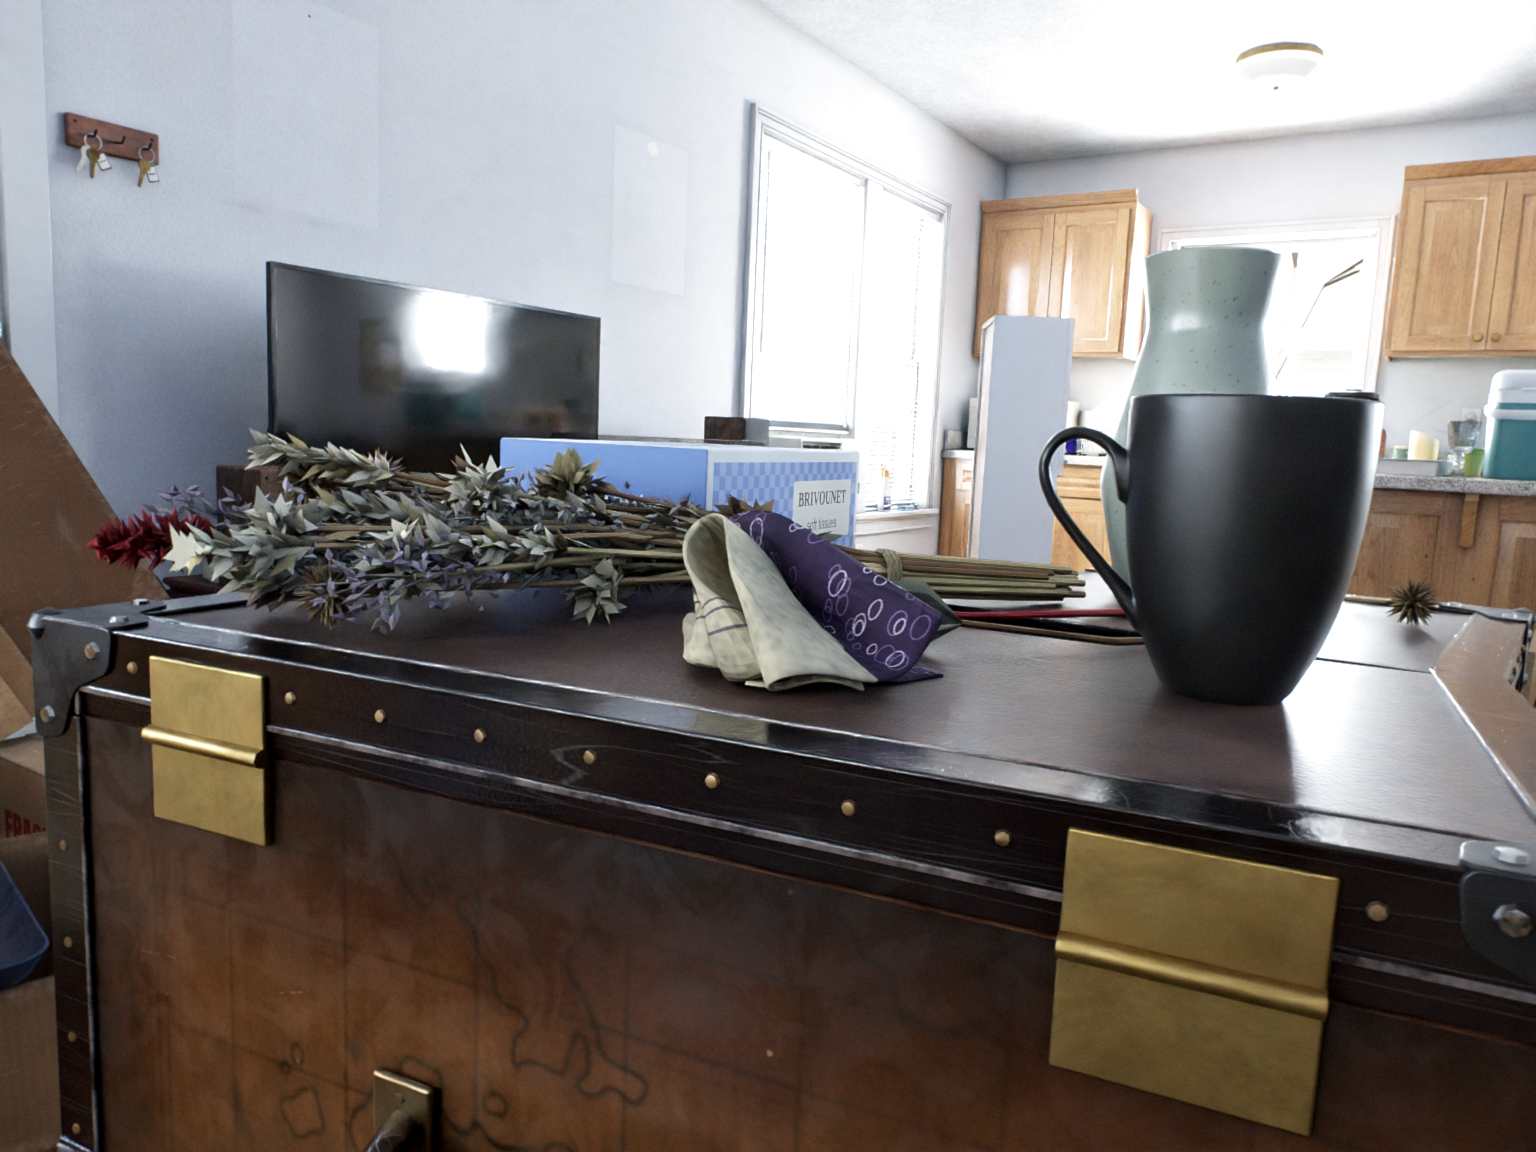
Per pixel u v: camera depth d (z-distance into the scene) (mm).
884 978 294
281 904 393
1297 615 364
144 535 426
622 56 3248
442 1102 369
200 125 2232
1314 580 360
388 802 366
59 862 445
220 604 482
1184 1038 259
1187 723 354
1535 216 4313
